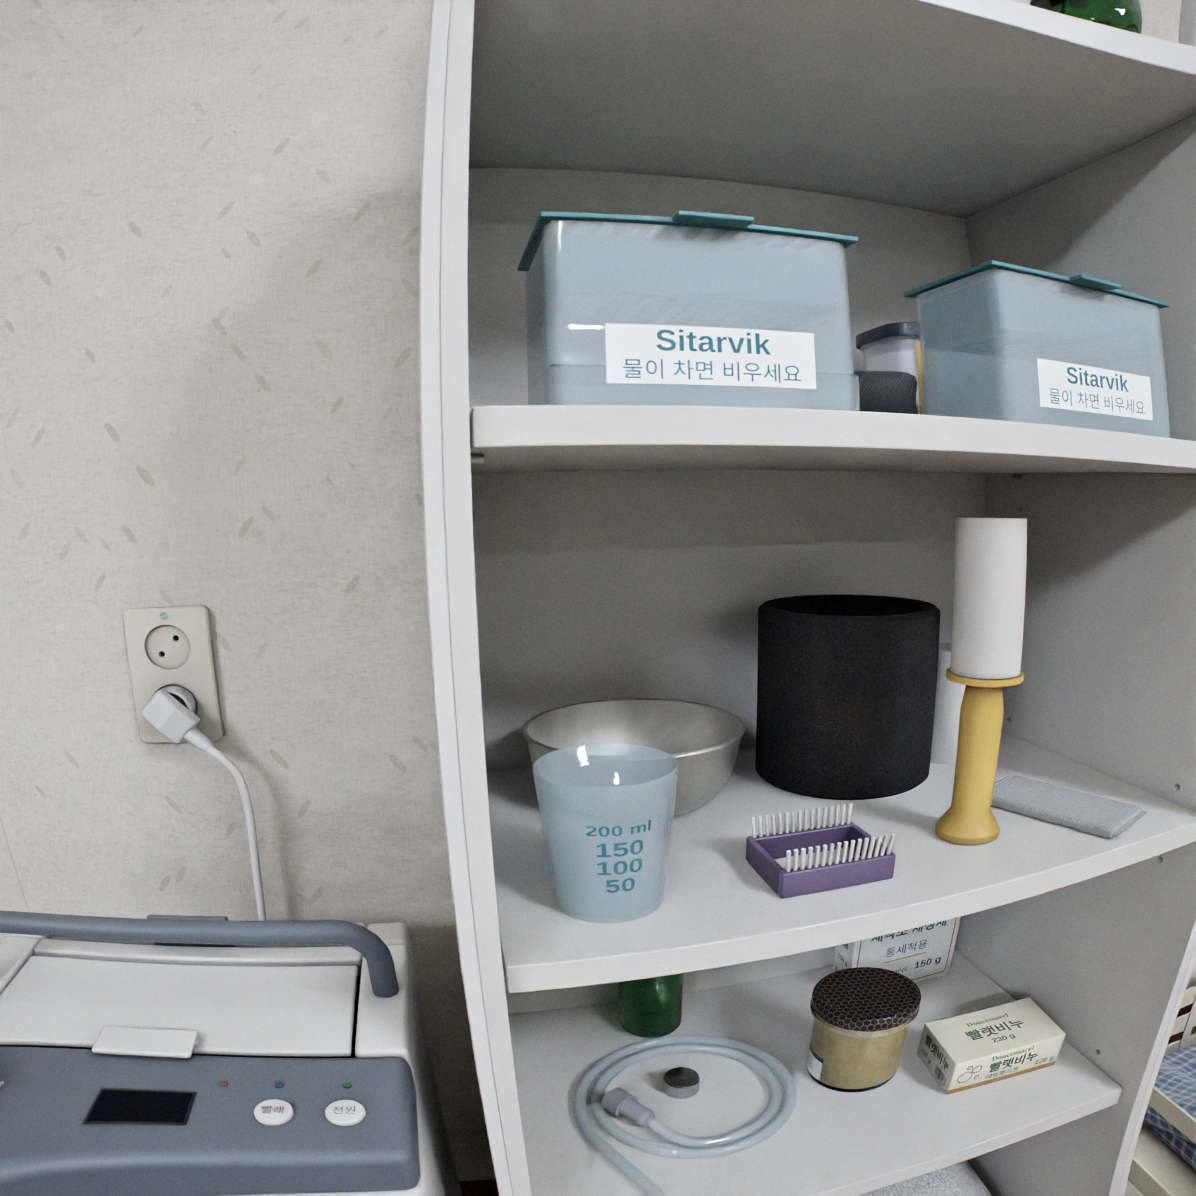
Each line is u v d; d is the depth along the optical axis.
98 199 0.532
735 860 0.463
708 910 0.403
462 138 0.285
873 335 0.580
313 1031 0.396
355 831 0.650
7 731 0.579
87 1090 0.311
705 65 0.407
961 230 0.660
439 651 0.313
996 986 0.657
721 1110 0.529
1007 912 0.663
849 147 0.523
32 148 0.511
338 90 0.558
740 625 0.669
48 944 0.447
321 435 0.602
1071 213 0.518
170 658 0.597
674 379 0.363
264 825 0.635
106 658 0.591
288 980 0.449
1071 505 0.585
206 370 0.577
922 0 0.311
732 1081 0.567
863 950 0.666
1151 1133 0.716
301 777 0.635
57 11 0.496
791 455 0.420
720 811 0.542
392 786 0.651
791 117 0.478
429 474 0.303
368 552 0.622
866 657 0.530
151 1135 0.287
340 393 0.601
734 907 0.404
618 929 0.386
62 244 0.532
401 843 0.659
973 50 0.352
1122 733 0.534
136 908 0.621
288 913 0.648
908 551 0.690
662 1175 0.456
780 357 0.370
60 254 0.534
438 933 0.676
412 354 0.607
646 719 0.638
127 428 0.570
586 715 0.631
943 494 0.690
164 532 0.588
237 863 0.634
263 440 0.594
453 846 0.325
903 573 0.692
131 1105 0.305
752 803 0.554
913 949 0.678
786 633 0.557
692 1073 0.563
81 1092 0.309
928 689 0.551
